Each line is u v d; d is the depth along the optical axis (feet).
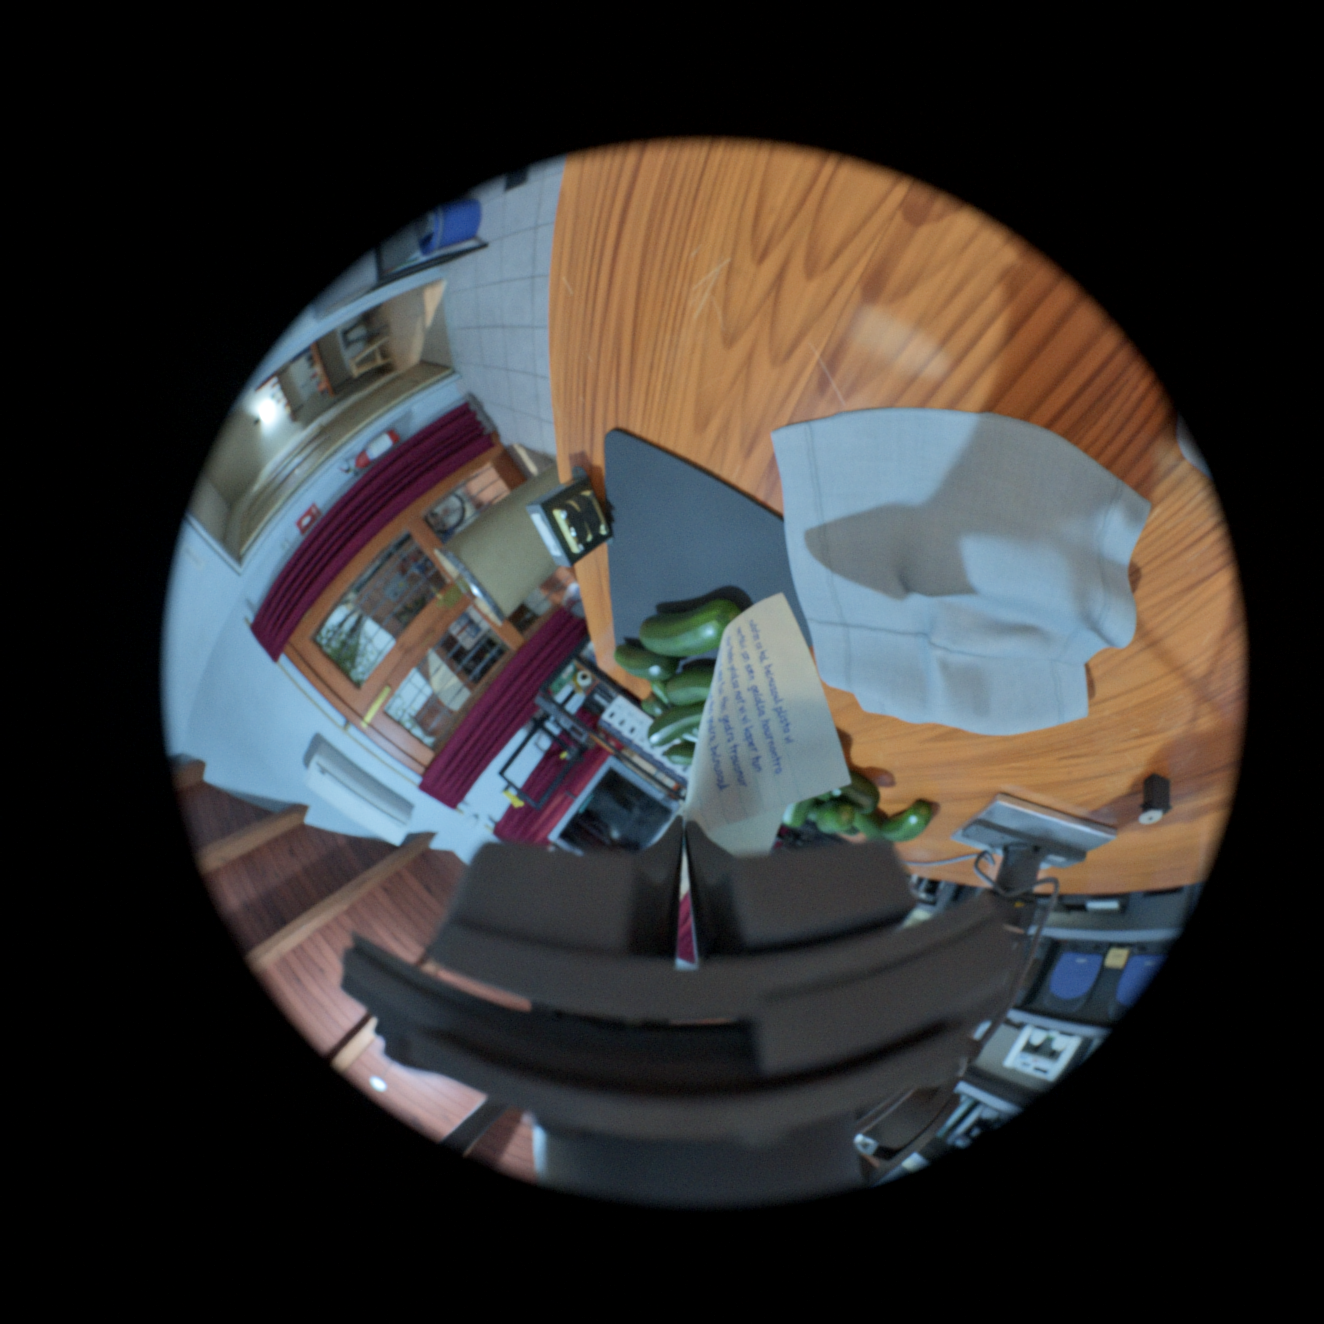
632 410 0.571
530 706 7.197
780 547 0.676
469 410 4.416
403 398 3.265
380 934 2.894
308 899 1.900
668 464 0.646
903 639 0.646
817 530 0.576
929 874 2.128
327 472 2.558
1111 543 0.192
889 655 0.685
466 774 6.390
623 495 0.812
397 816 4.761
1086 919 1.330
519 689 7.005
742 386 0.423
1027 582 0.305
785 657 0.480
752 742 0.437
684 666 1.531
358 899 3.075
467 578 4.008
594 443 0.710
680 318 0.339
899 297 0.166
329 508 2.971
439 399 3.909
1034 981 1.177
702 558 0.856
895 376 0.280
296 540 2.522
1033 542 0.278
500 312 2.320
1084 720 0.414
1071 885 0.803
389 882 4.094
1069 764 0.511
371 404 2.997
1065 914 1.758
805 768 0.420
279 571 2.340
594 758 7.916
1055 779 0.581
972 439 0.277
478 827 6.701
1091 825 0.508
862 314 0.220
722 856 0.258
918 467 0.369
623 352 0.441
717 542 0.775
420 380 3.438
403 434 3.676
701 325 0.341
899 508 0.443
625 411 0.581
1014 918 0.577
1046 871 0.909
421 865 5.173
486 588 4.297
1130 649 0.244
